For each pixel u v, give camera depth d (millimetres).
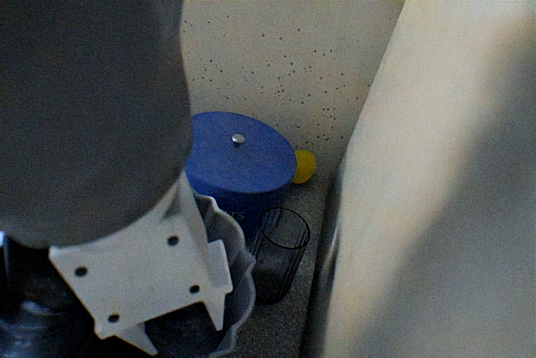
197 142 656
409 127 407
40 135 95
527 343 147
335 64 787
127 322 254
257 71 822
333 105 809
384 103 586
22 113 89
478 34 306
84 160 111
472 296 192
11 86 85
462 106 288
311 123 829
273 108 837
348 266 458
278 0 776
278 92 825
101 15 92
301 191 759
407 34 596
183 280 249
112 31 95
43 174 104
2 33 80
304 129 836
